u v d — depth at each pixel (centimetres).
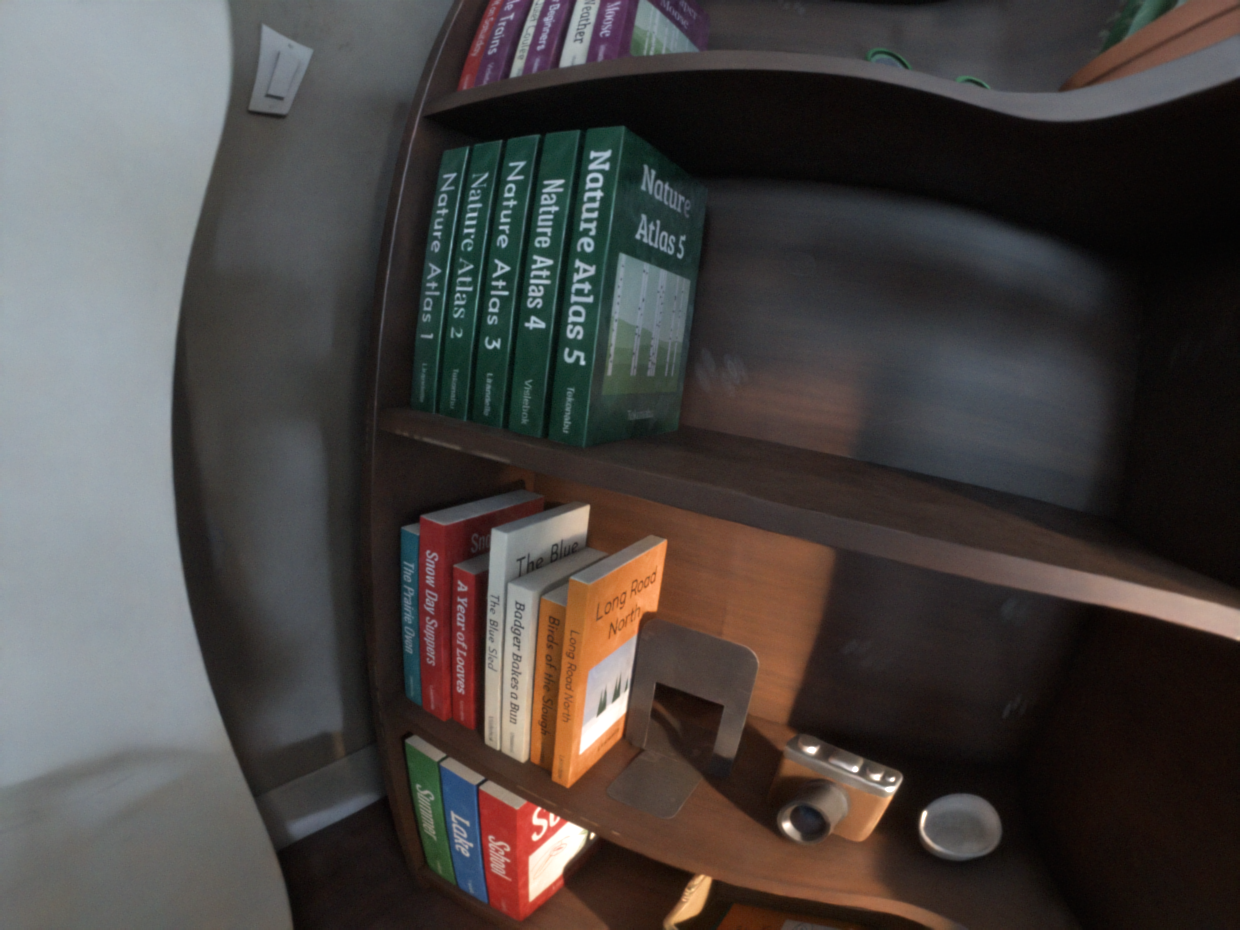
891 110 34.3
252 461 63.9
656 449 50.7
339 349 73.6
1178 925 27.9
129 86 18.5
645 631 58.4
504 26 46.2
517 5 45.2
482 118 50.1
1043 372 49.0
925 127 35.0
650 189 48.0
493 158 48.4
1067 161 27.6
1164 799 28.3
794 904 63.7
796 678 65.7
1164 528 32.8
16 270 17.1
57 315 18.0
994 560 30.8
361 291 74.6
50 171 17.4
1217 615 22.9
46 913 22.7
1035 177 33.3
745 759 59.5
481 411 51.7
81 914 23.6
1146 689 30.8
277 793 66.6
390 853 75.5
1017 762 51.3
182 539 54.1
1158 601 24.1
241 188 50.7
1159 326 37.2
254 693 65.7
